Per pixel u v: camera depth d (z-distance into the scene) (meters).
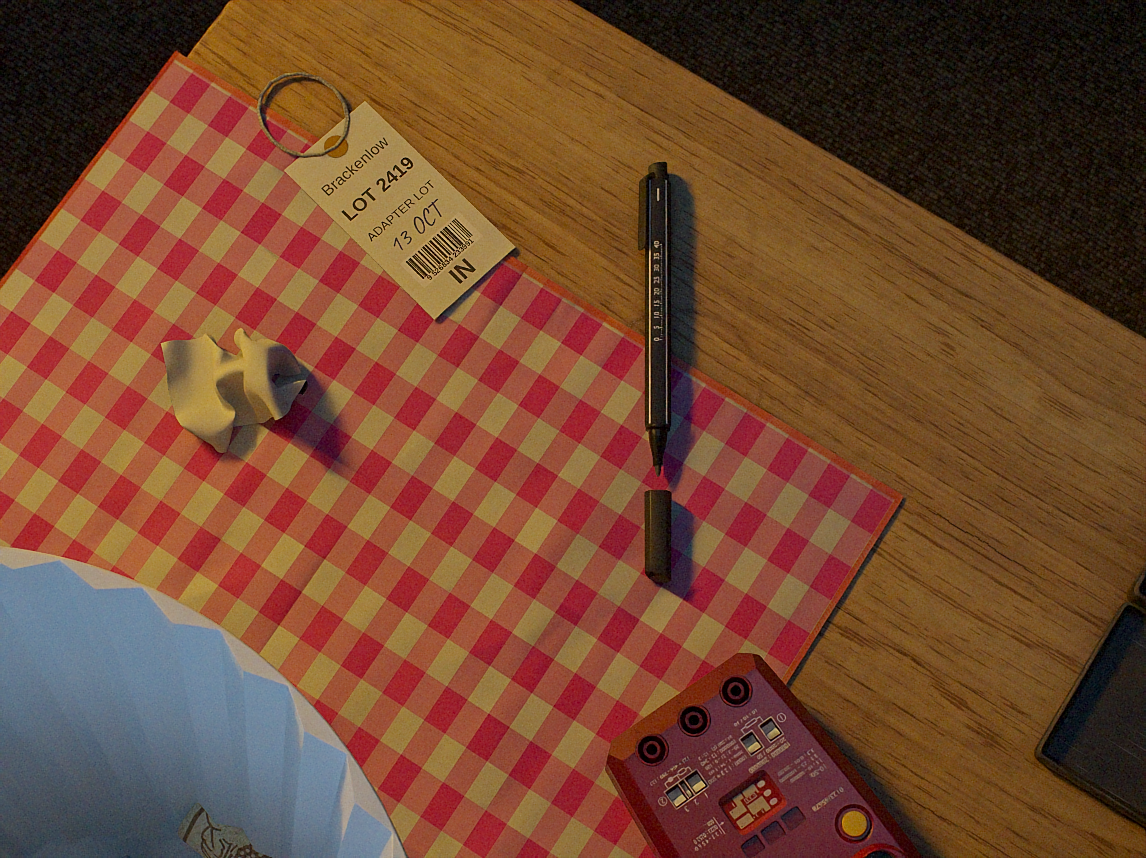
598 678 0.869
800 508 0.887
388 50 0.944
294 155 0.930
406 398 0.900
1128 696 0.864
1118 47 1.751
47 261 0.917
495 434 0.896
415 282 0.912
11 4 1.766
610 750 0.834
